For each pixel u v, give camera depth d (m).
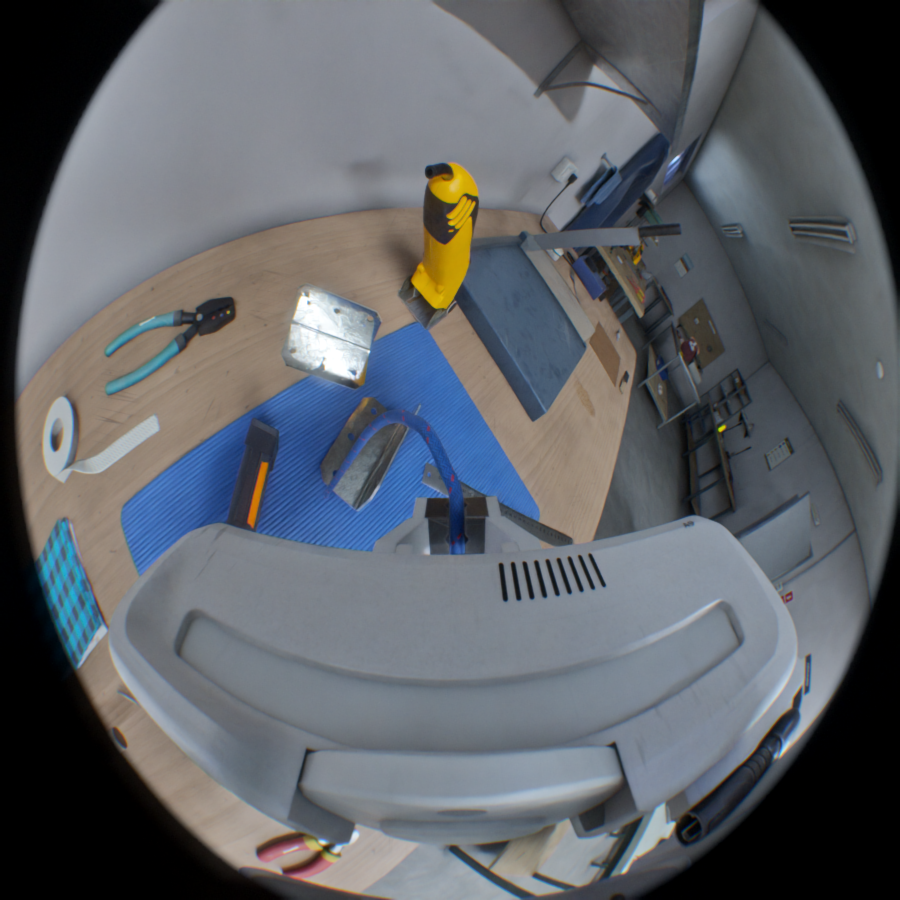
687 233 4.744
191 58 0.076
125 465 0.155
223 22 0.072
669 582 0.058
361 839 0.116
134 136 0.076
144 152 0.105
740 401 4.568
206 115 0.153
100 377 0.144
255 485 0.223
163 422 0.207
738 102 0.852
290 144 0.295
